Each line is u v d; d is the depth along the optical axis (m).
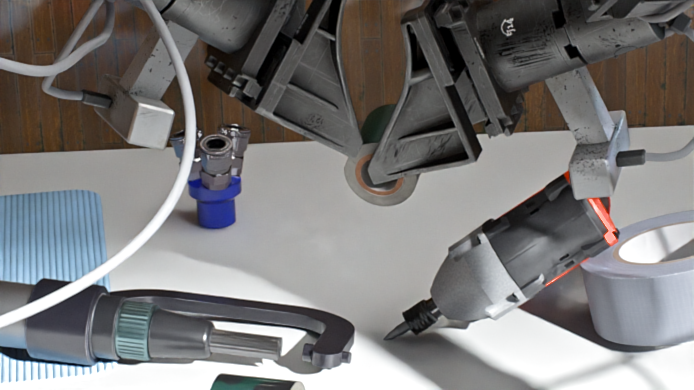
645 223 1.406
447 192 1.624
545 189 1.329
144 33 1.713
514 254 1.322
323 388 1.301
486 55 1.235
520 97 1.280
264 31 1.215
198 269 1.493
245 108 1.739
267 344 1.306
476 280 1.327
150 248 1.534
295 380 1.314
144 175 1.685
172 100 1.735
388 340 1.366
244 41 1.227
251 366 1.335
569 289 1.436
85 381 1.322
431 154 1.261
